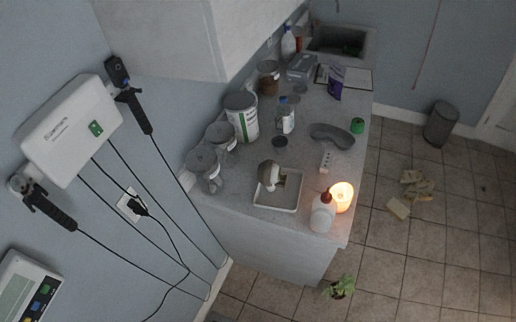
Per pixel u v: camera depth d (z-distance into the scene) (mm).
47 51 345
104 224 573
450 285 1237
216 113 997
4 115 298
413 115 2169
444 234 1479
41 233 400
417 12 1498
